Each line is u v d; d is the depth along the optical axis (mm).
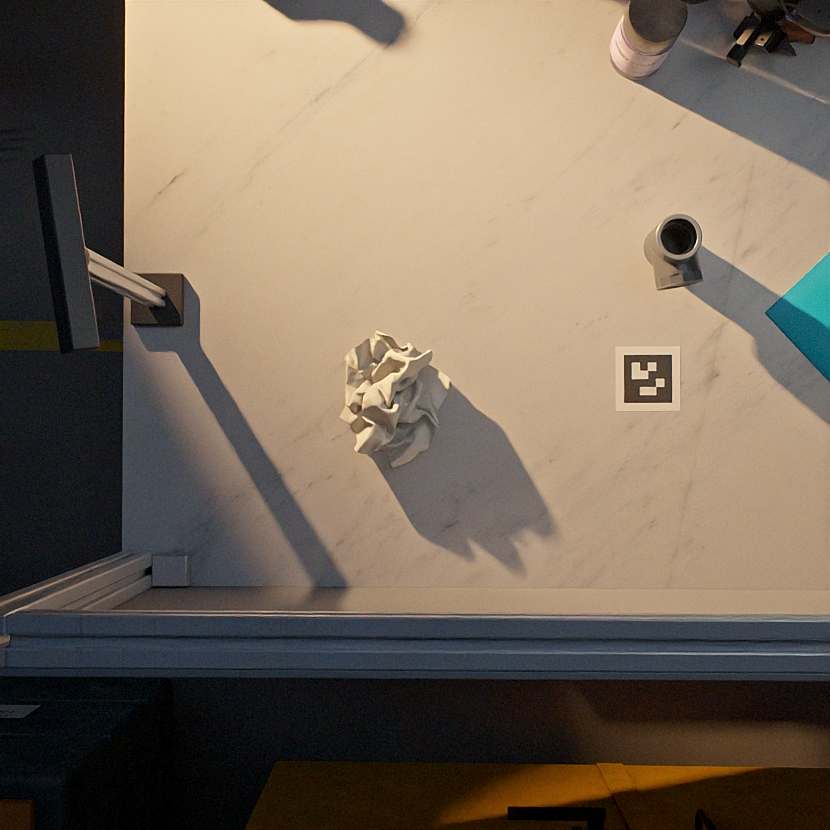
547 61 1877
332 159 1877
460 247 1877
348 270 1877
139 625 1211
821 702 2784
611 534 1877
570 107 1877
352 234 1877
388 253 1877
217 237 1877
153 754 2518
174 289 1865
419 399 1870
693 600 1746
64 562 2784
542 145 1877
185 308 1877
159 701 2568
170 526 1877
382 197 1877
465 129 1877
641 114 1877
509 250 1877
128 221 1877
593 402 1877
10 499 2784
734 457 1877
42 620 1211
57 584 1487
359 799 2383
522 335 1877
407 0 1877
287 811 2302
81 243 1397
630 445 1877
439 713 2784
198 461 1877
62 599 1398
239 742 2784
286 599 1729
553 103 1877
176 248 1877
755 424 1877
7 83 2784
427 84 1877
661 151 1877
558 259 1877
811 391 1877
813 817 2307
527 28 1877
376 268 1877
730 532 1877
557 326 1877
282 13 1877
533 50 1877
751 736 2784
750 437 1877
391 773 2569
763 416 1877
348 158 1877
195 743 2784
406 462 1867
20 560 2784
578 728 2784
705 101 1877
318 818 2263
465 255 1877
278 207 1877
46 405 2784
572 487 1877
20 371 2784
